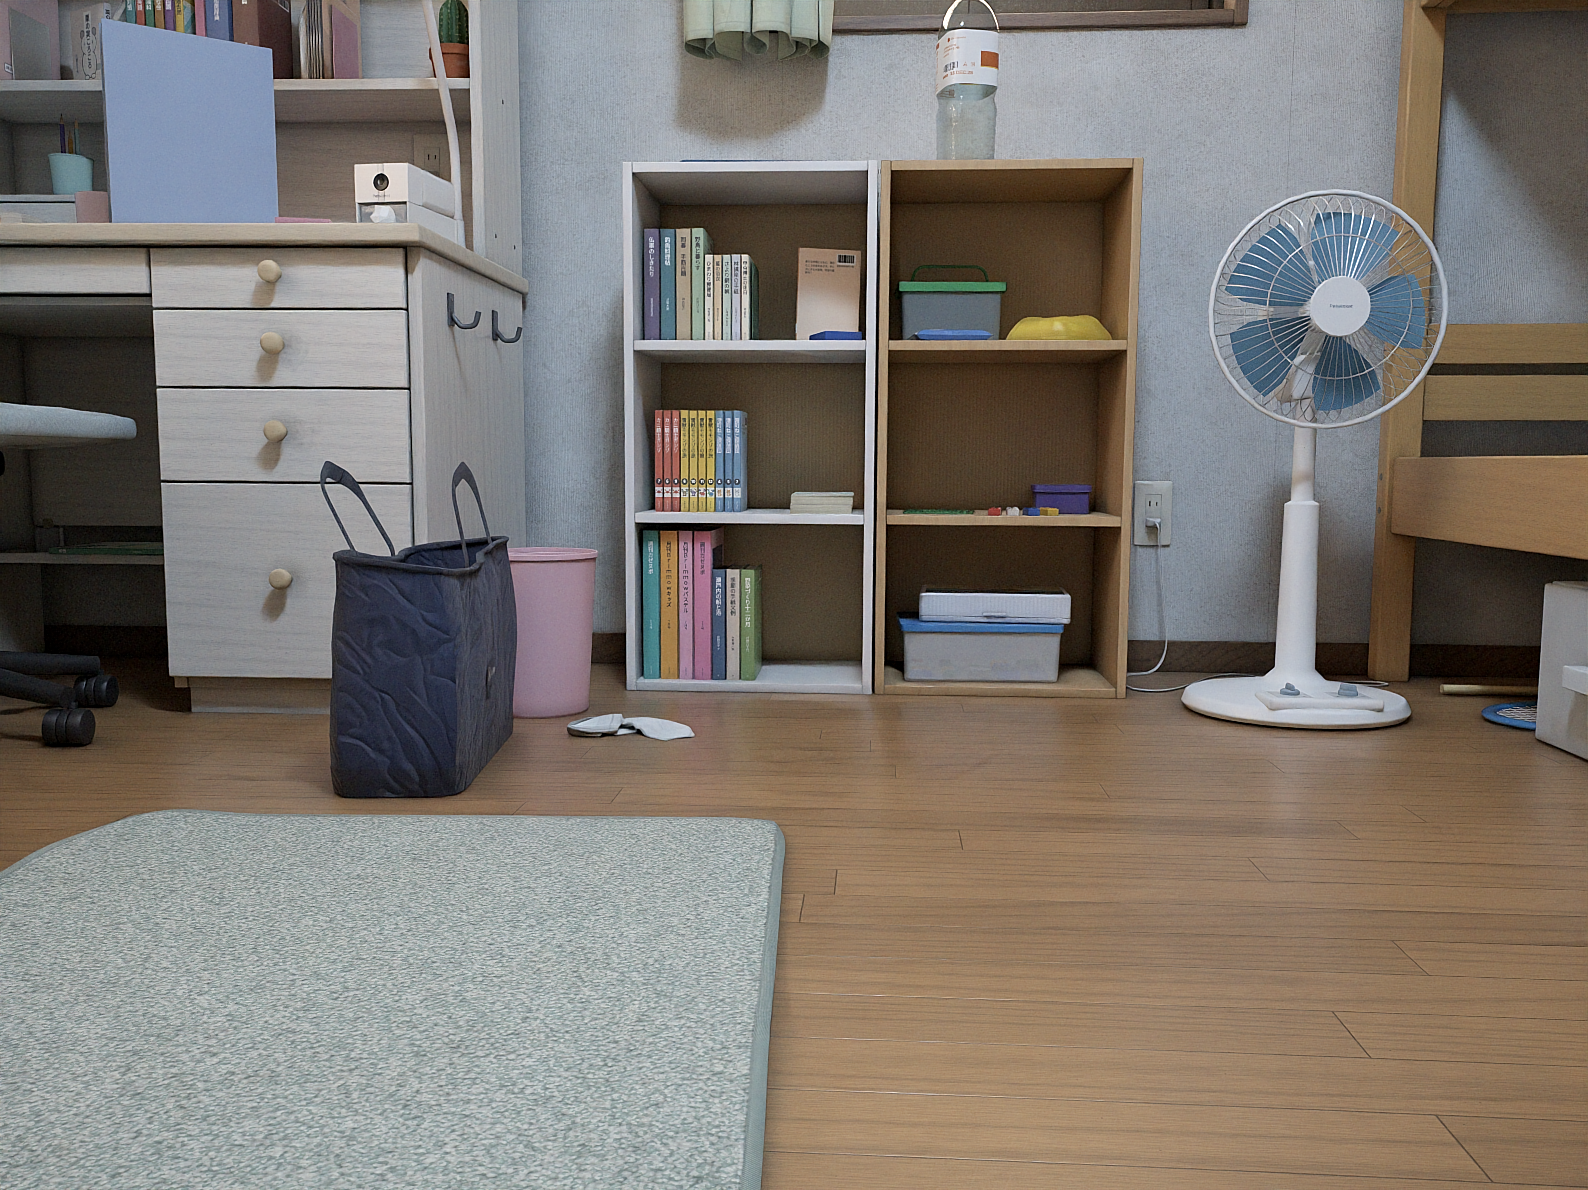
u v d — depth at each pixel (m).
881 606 2.242
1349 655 2.500
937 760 1.762
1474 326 2.365
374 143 2.484
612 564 2.578
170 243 1.955
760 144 2.481
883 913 1.163
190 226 1.939
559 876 1.240
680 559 2.285
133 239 1.947
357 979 0.994
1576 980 1.027
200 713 2.060
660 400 2.505
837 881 1.251
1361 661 2.500
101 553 2.407
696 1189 0.706
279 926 1.105
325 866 1.266
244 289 1.969
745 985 0.980
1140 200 2.150
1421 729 1.993
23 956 1.035
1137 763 1.753
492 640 1.752
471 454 2.206
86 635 2.652
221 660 2.028
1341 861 1.327
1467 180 2.409
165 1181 0.717
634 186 2.221
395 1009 0.940
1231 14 2.395
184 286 1.974
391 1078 0.835
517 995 0.965
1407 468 2.321
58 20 2.488
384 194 2.072
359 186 2.078
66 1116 0.788
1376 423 2.461
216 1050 0.875
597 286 2.526
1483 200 2.411
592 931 1.096
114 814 1.476
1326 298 1.941
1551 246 2.411
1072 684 2.279
